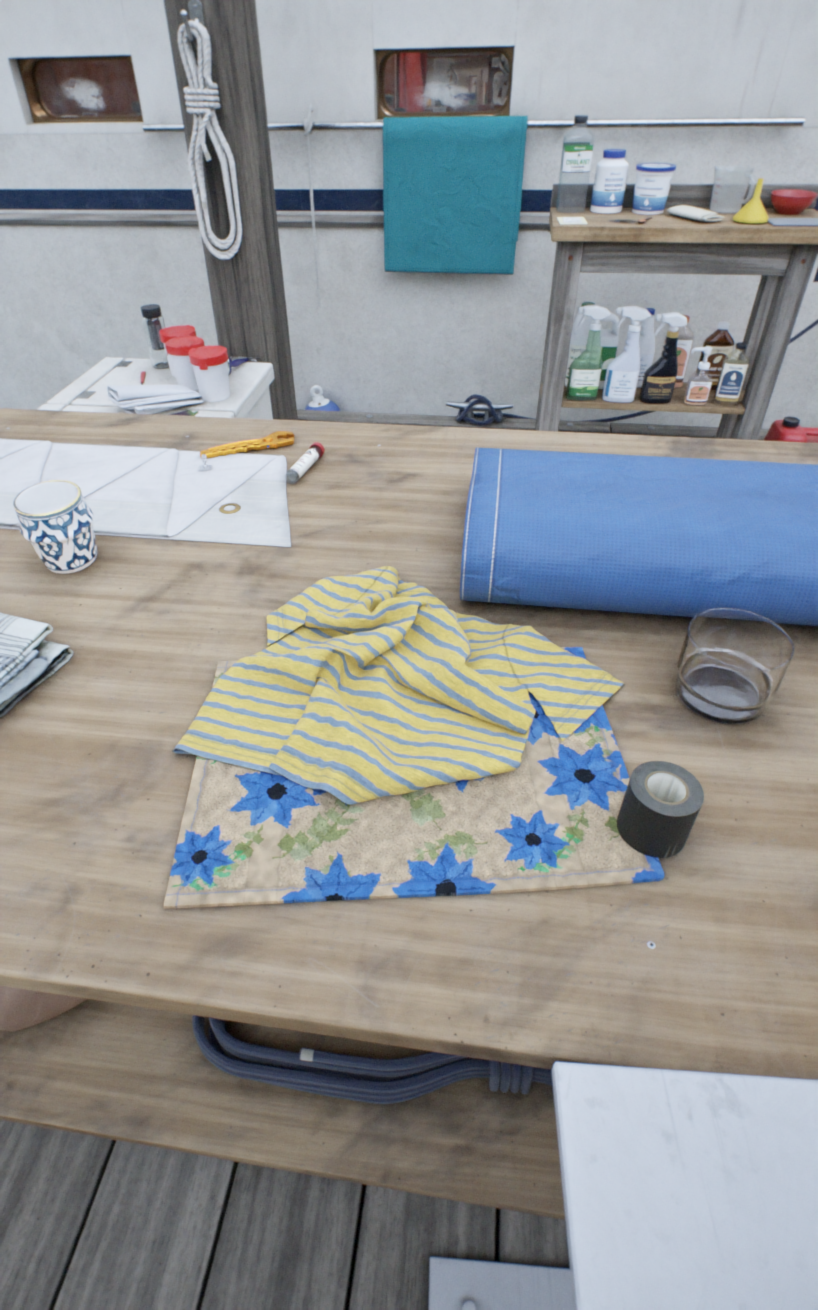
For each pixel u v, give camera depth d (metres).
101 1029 0.988
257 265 2.263
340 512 0.926
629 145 2.427
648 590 0.695
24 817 0.568
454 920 0.495
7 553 0.866
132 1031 0.985
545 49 2.306
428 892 0.508
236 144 2.056
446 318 2.862
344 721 0.597
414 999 0.455
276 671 0.664
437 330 2.896
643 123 2.334
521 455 0.844
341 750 0.578
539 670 0.673
